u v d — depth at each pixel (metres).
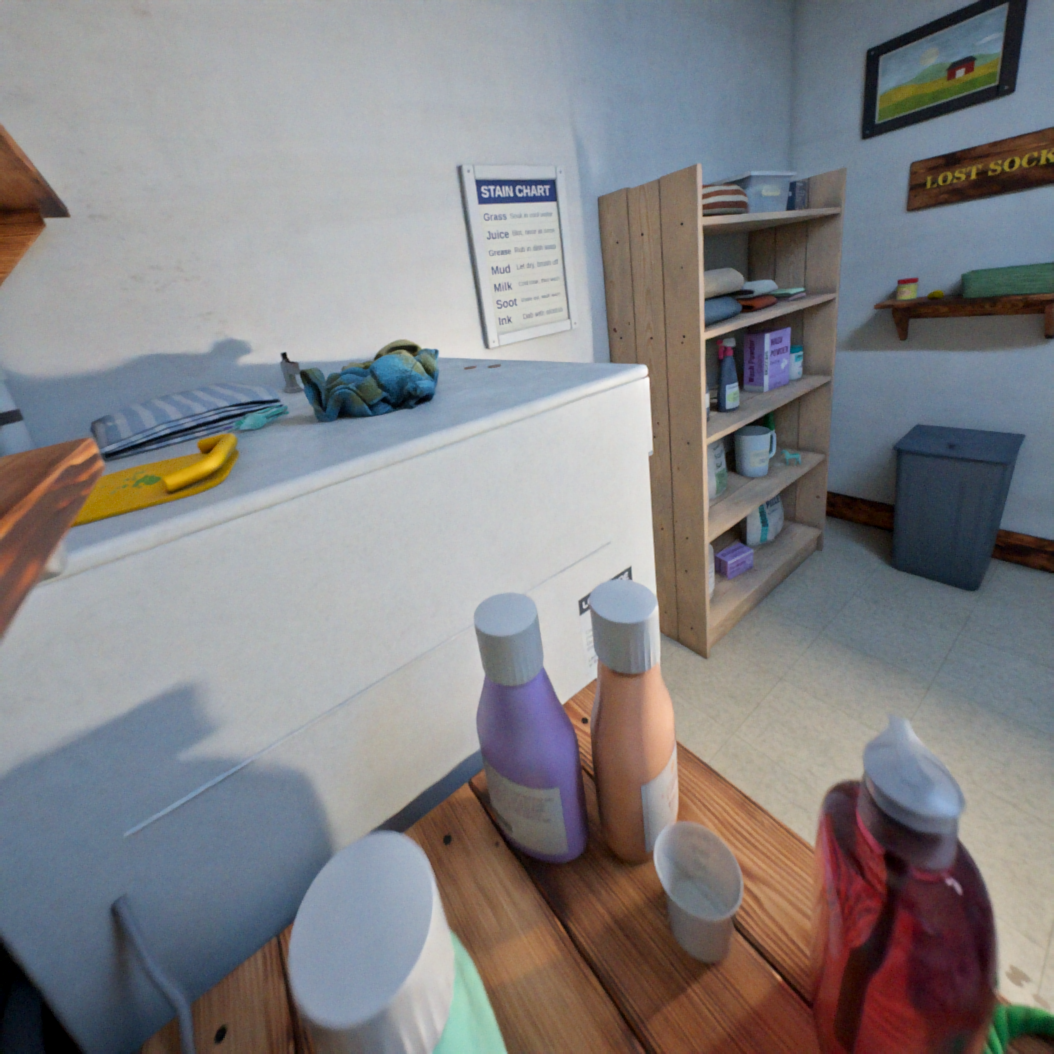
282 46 0.940
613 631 0.351
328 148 1.017
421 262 1.180
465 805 0.467
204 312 0.934
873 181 1.904
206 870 0.382
